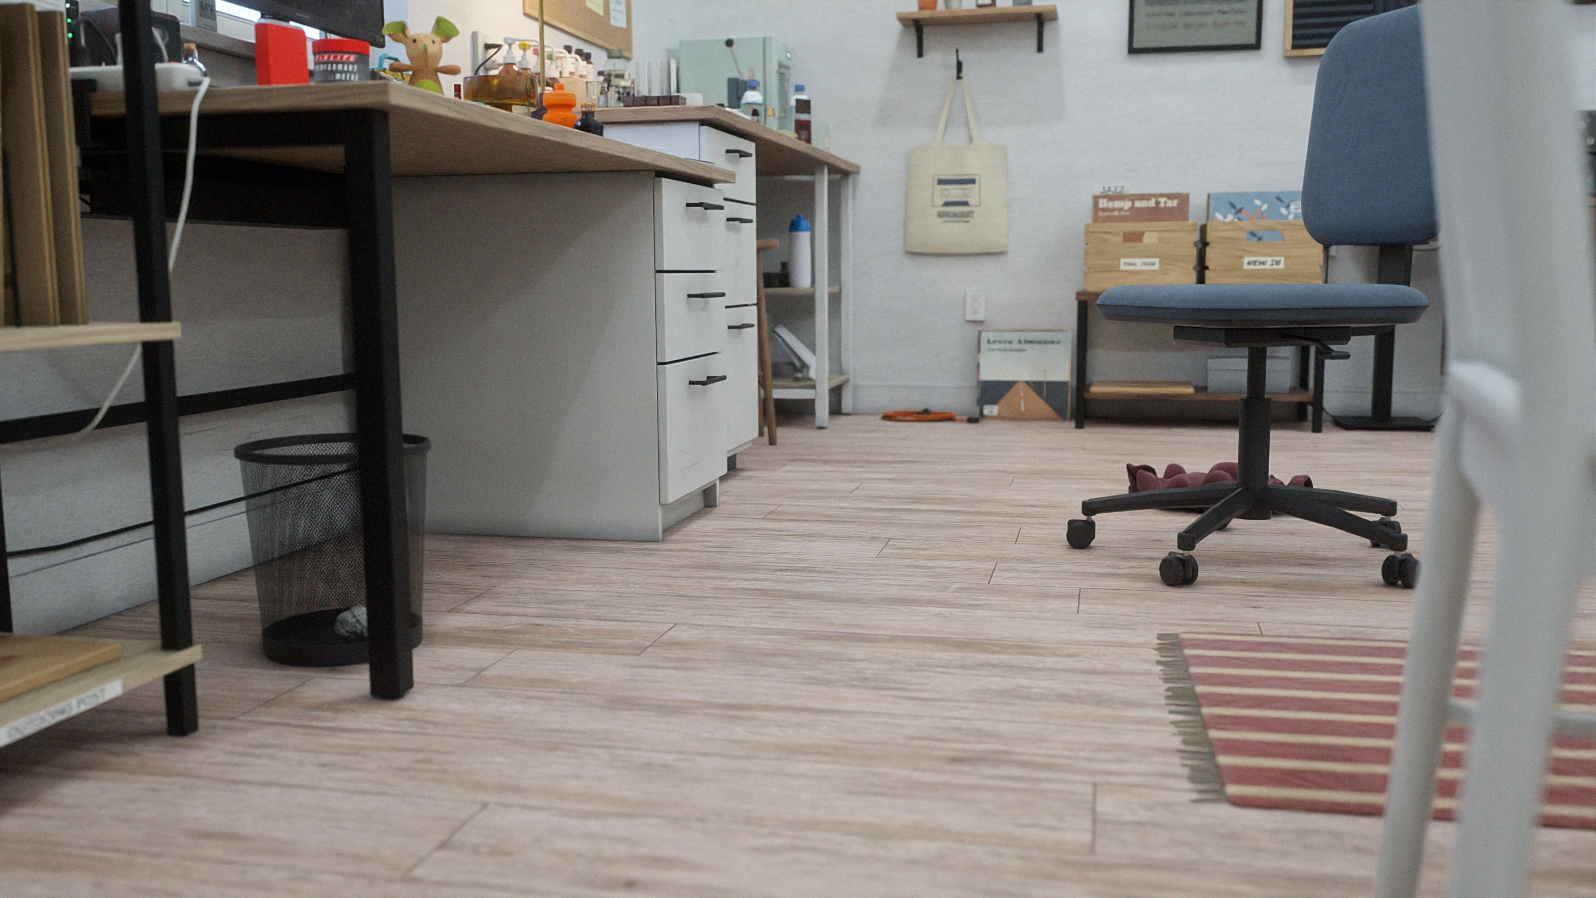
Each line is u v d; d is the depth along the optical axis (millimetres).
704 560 2514
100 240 2121
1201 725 1576
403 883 1189
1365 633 1977
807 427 4652
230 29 2649
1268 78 4638
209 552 2374
